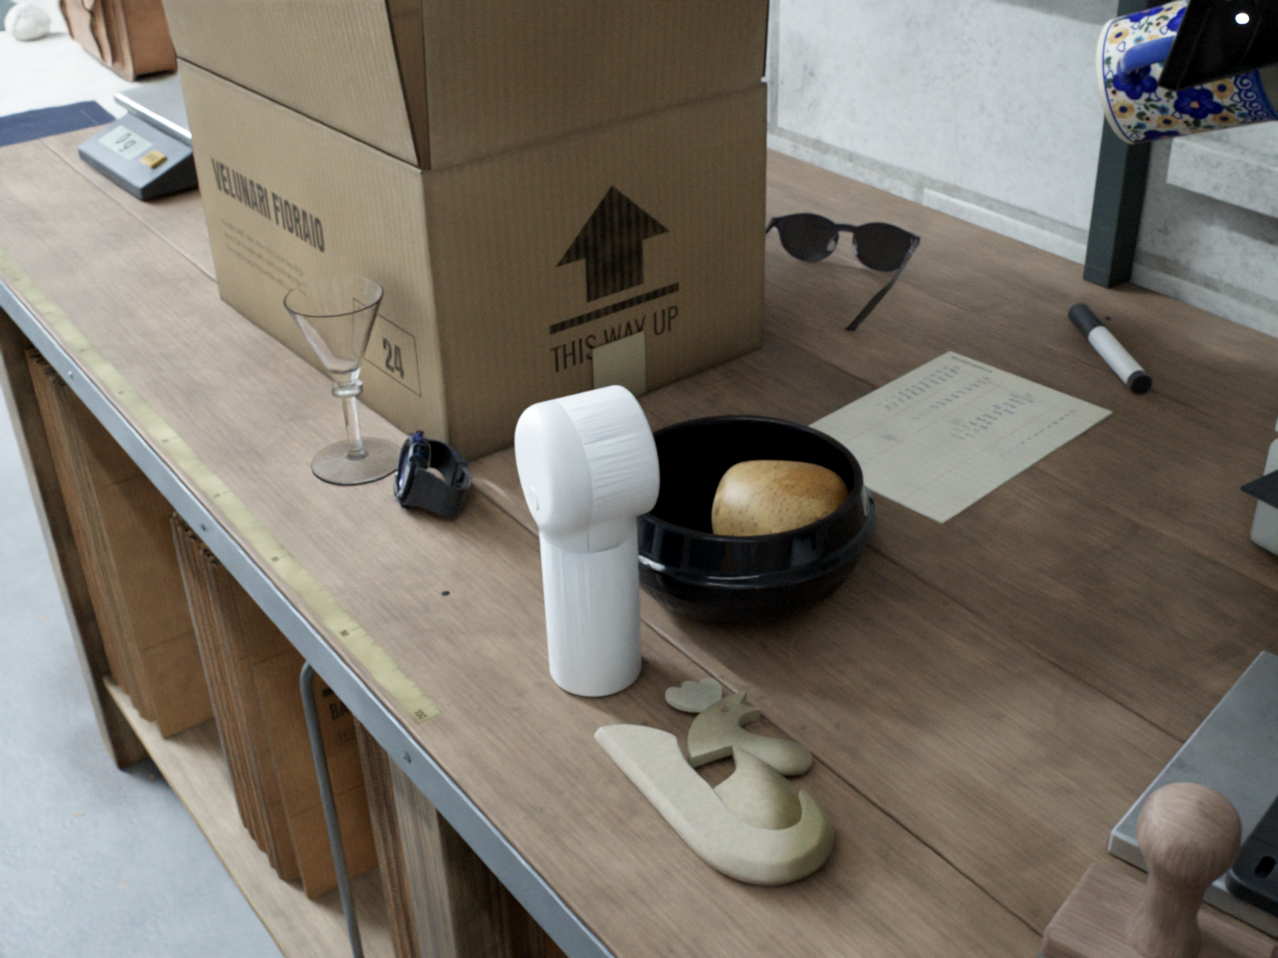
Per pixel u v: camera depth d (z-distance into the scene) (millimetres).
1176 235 1219
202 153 1200
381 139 930
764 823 693
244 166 1137
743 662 822
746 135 1066
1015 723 769
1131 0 1138
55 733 2125
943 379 1112
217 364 1175
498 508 972
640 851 697
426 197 915
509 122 929
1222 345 1154
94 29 2218
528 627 856
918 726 770
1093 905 628
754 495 849
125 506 1716
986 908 659
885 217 1417
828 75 1504
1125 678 798
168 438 1069
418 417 1032
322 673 872
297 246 1103
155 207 1506
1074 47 1241
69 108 2121
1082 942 610
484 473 1012
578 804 727
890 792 727
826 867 685
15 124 2061
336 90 953
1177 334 1174
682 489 926
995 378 1111
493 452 1035
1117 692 788
